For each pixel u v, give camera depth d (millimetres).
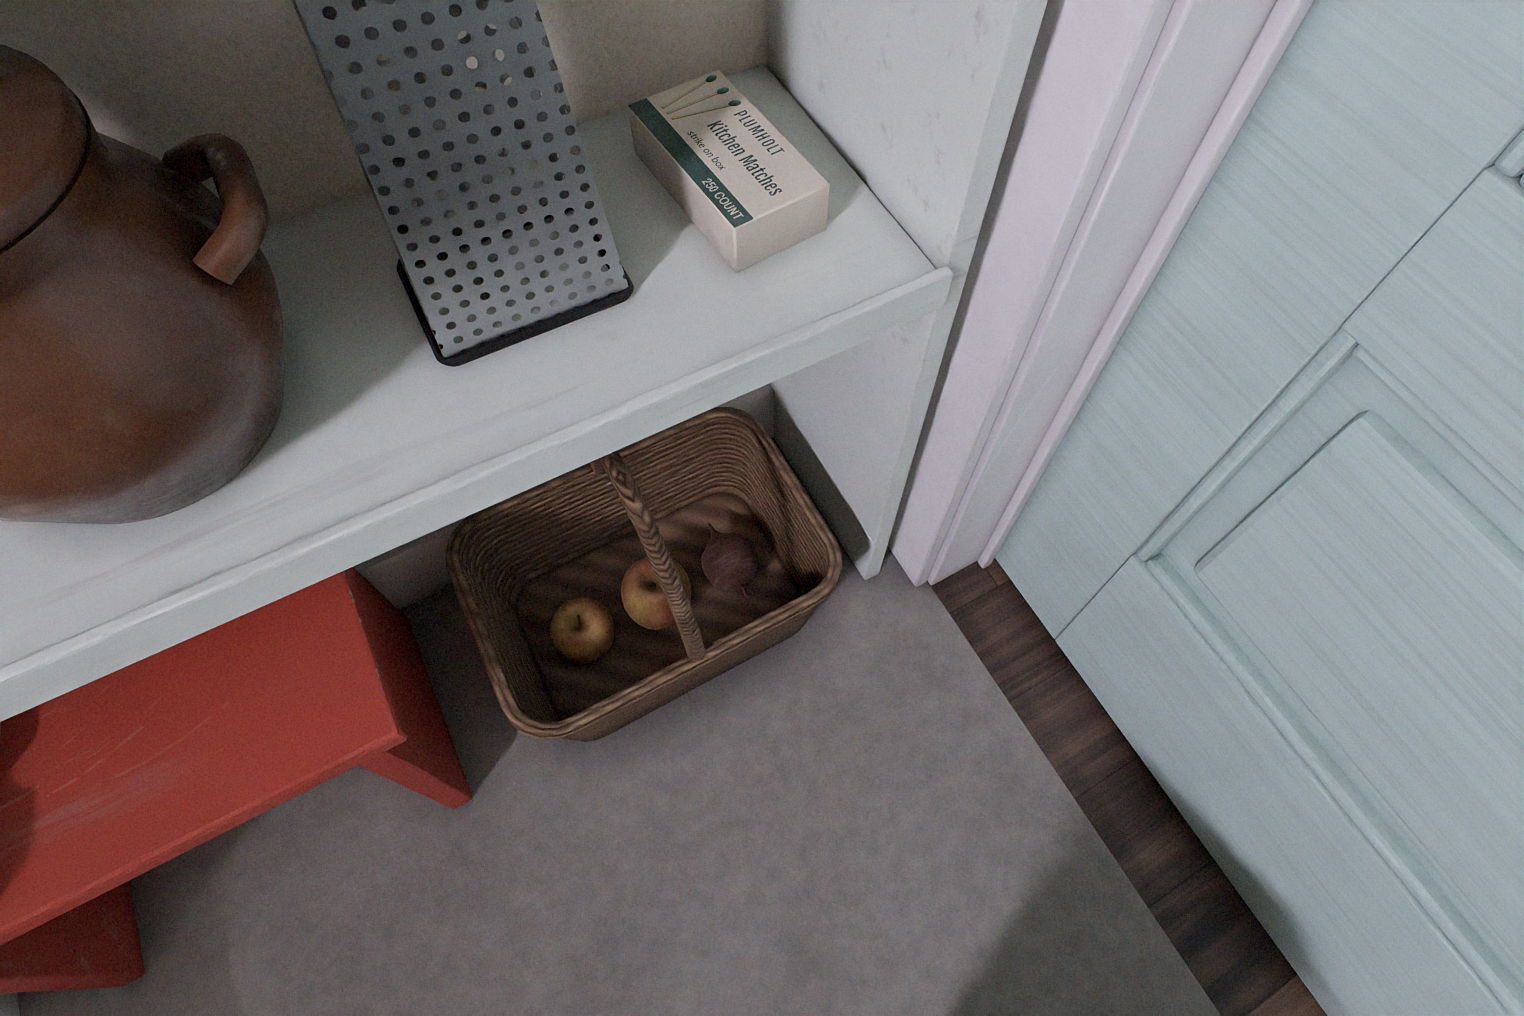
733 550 835
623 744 801
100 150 313
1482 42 326
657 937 724
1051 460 720
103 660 369
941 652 858
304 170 479
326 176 488
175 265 331
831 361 709
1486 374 376
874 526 790
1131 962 729
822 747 807
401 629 804
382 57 453
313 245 483
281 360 401
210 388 344
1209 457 551
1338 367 454
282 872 737
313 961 706
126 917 705
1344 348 436
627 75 535
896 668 848
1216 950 736
